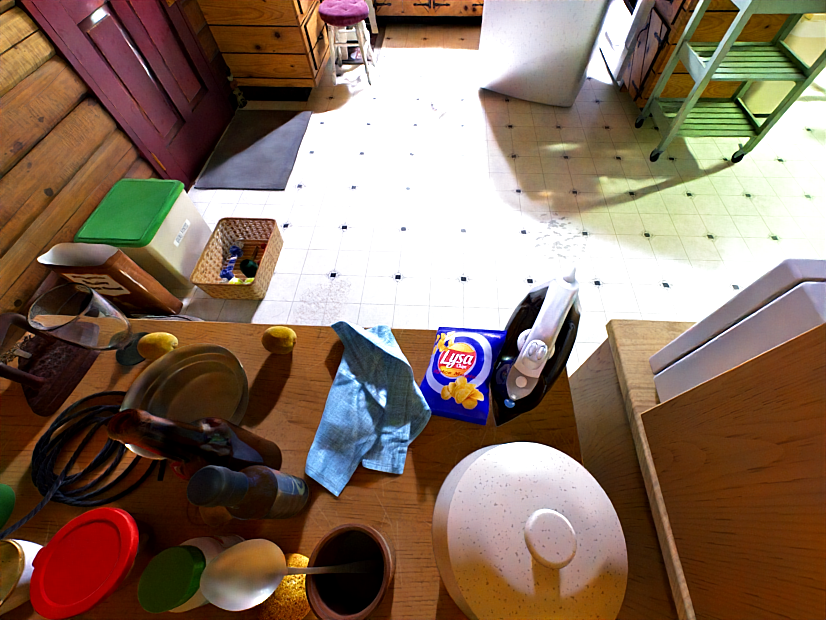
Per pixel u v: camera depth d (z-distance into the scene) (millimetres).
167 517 484
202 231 1774
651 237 1883
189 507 490
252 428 545
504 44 2329
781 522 320
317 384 581
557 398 565
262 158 2260
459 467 394
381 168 2207
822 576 286
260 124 2462
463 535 297
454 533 302
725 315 424
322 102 2612
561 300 494
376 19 3290
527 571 273
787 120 2425
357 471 512
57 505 494
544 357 449
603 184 2108
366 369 576
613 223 1940
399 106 2574
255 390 577
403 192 2089
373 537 385
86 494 495
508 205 2023
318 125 2458
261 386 580
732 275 1746
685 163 2201
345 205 2036
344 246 1872
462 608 335
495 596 273
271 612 405
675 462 462
